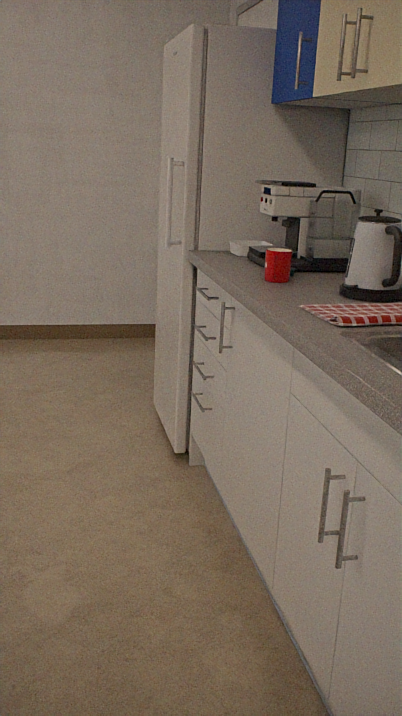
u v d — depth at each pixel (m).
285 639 1.933
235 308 2.203
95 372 4.083
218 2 4.330
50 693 1.705
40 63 4.215
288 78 2.413
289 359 1.728
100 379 3.968
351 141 2.675
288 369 1.736
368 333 1.565
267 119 2.635
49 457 2.966
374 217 1.903
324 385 1.515
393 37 1.695
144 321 4.828
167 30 4.314
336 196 2.382
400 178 2.316
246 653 1.872
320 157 2.722
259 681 1.776
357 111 2.619
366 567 1.331
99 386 3.854
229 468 2.311
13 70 4.195
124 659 1.829
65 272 4.613
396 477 1.211
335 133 2.707
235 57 2.545
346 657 1.429
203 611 2.032
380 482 1.270
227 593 2.120
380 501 1.271
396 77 1.685
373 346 1.461
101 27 4.229
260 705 1.699
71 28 4.196
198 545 2.367
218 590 2.132
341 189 2.381
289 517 1.749
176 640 1.908
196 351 2.777
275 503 1.854
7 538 2.353
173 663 1.823
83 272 4.639
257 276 2.211
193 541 2.389
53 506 2.572
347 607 1.419
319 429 1.547
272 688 1.755
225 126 2.610
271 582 1.899
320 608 1.560
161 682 1.757
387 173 2.402
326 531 1.450
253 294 1.935
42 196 4.442
